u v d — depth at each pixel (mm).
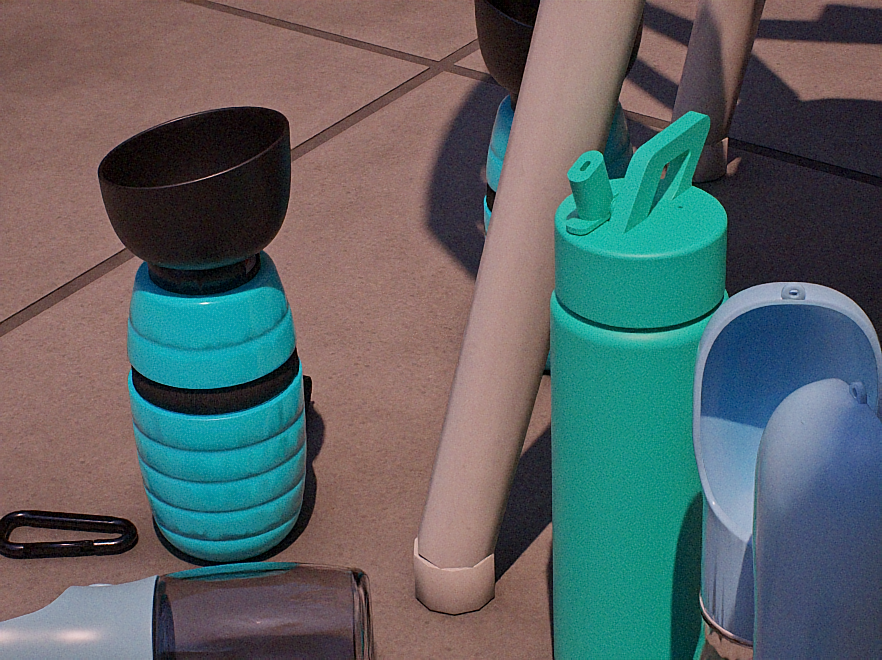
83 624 974
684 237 891
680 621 972
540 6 943
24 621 971
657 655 977
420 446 1198
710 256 892
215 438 1059
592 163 888
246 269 1051
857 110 1537
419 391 1245
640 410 913
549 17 930
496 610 1074
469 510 1043
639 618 966
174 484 1078
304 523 1141
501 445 1026
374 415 1226
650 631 970
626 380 906
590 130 948
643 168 894
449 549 1054
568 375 923
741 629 866
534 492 1158
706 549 868
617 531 945
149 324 1045
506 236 977
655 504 936
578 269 896
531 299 987
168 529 1104
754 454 885
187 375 1044
